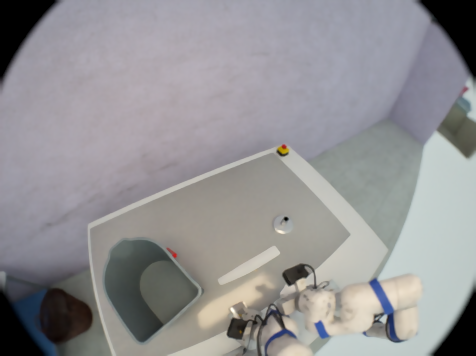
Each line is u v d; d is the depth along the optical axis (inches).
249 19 23.58
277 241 31.85
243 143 51.53
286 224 33.91
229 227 33.55
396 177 90.49
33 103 12.28
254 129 49.66
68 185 25.60
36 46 7.72
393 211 71.46
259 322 17.10
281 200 38.26
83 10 9.03
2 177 12.55
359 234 32.48
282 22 26.61
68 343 24.89
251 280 26.83
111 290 16.09
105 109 22.45
